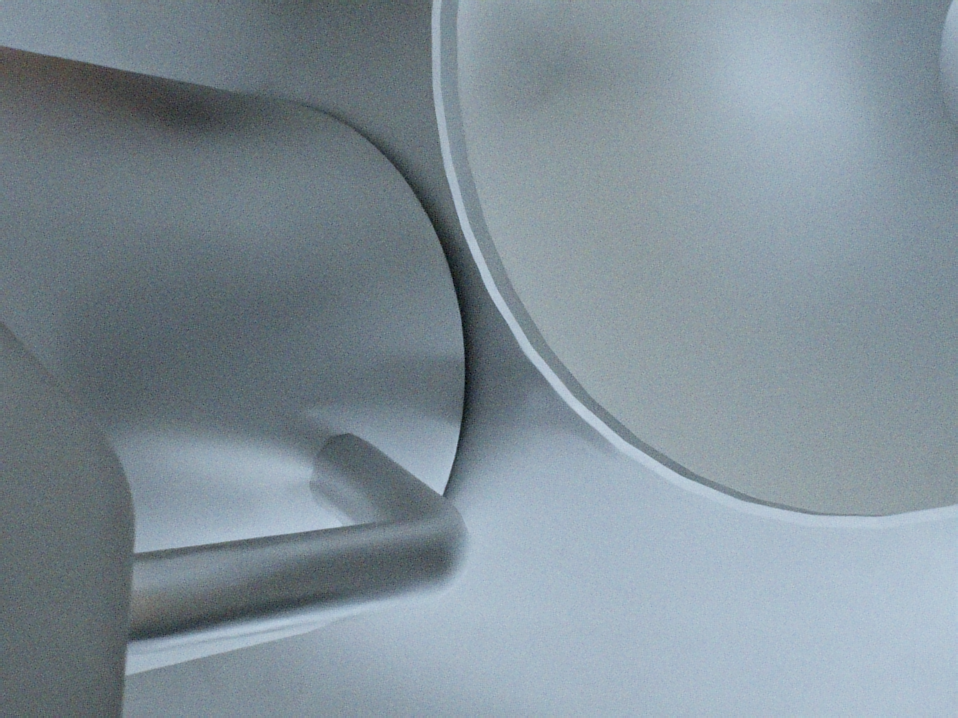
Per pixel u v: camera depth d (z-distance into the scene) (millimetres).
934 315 342
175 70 480
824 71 367
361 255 417
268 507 398
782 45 366
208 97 422
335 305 407
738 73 365
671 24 363
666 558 413
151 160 385
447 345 431
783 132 364
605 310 352
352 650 455
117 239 368
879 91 372
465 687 439
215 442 382
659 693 415
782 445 334
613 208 358
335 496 396
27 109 371
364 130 452
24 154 361
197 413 377
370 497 387
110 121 385
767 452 334
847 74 367
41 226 356
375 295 417
